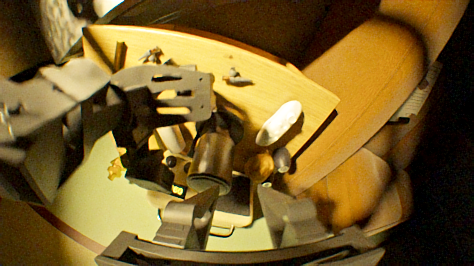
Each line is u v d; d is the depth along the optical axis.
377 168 0.406
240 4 0.483
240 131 0.275
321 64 0.369
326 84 0.332
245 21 0.543
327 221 0.323
